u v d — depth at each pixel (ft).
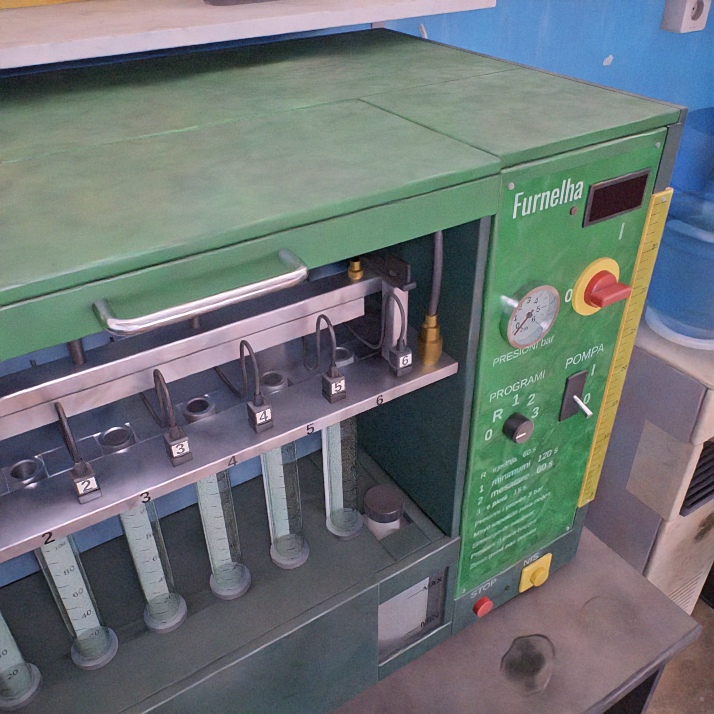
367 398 1.967
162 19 2.455
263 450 1.835
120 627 2.239
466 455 2.310
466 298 1.971
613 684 2.710
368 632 2.492
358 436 2.932
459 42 3.935
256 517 2.616
